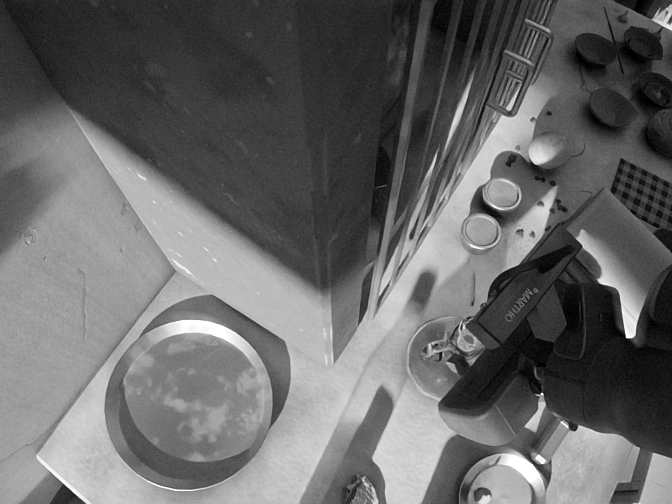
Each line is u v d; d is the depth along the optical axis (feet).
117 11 0.788
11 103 1.217
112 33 0.861
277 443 2.131
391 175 1.188
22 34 1.135
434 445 2.126
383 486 2.058
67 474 2.052
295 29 0.603
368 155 1.070
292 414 2.182
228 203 1.246
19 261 1.529
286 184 0.977
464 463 2.093
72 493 2.633
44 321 1.783
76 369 2.124
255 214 1.203
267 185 1.030
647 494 2.387
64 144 1.465
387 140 2.559
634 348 1.318
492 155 2.726
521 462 2.052
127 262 2.094
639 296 2.175
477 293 2.406
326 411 2.188
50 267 1.680
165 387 2.213
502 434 1.565
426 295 2.403
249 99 0.798
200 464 2.080
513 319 1.339
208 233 1.570
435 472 2.080
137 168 1.447
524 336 1.736
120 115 1.177
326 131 0.802
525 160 2.715
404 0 1.937
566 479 2.054
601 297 1.475
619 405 1.259
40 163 1.416
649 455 2.499
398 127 1.031
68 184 1.567
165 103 0.982
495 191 2.524
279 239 1.249
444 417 1.684
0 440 1.838
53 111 1.361
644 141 2.788
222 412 2.172
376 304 1.992
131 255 2.096
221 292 2.222
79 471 2.060
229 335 2.284
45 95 1.305
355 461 2.101
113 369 2.192
